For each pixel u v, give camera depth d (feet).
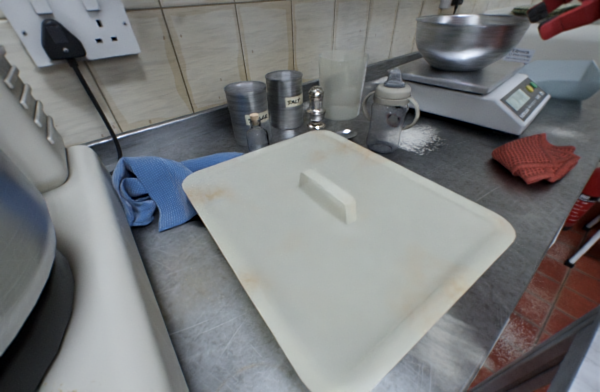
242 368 0.752
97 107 1.424
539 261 1.005
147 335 0.562
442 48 1.838
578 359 0.987
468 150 1.678
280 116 1.957
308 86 2.436
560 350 1.307
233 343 0.806
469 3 3.698
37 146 0.858
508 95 1.809
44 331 0.476
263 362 0.762
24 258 0.409
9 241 0.391
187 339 0.820
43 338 0.470
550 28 0.961
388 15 2.772
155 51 1.614
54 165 0.914
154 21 1.540
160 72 1.686
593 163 1.514
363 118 2.139
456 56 1.828
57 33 1.184
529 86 2.001
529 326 3.581
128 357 0.502
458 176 1.458
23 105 0.830
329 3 2.239
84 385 0.462
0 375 0.400
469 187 1.377
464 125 1.971
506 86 1.908
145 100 1.709
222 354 0.783
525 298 3.897
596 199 4.395
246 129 1.737
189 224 1.228
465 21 2.204
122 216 1.025
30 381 0.439
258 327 0.842
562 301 3.842
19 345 0.433
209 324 0.855
